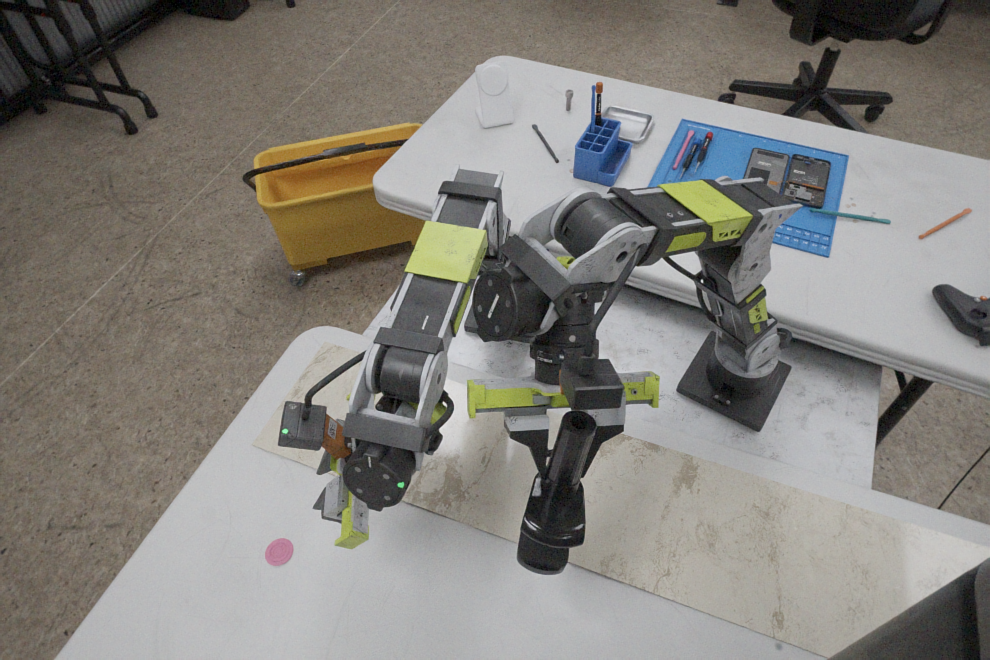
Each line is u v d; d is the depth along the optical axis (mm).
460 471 877
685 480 860
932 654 378
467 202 722
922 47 2839
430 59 2878
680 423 1004
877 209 1210
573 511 619
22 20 2593
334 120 2578
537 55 2878
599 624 749
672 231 556
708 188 646
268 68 2862
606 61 2828
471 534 823
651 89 1503
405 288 656
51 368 1800
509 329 532
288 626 757
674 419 1009
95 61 2925
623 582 778
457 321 647
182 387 1747
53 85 2689
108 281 2018
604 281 550
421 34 3035
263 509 852
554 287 508
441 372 622
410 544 816
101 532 1486
